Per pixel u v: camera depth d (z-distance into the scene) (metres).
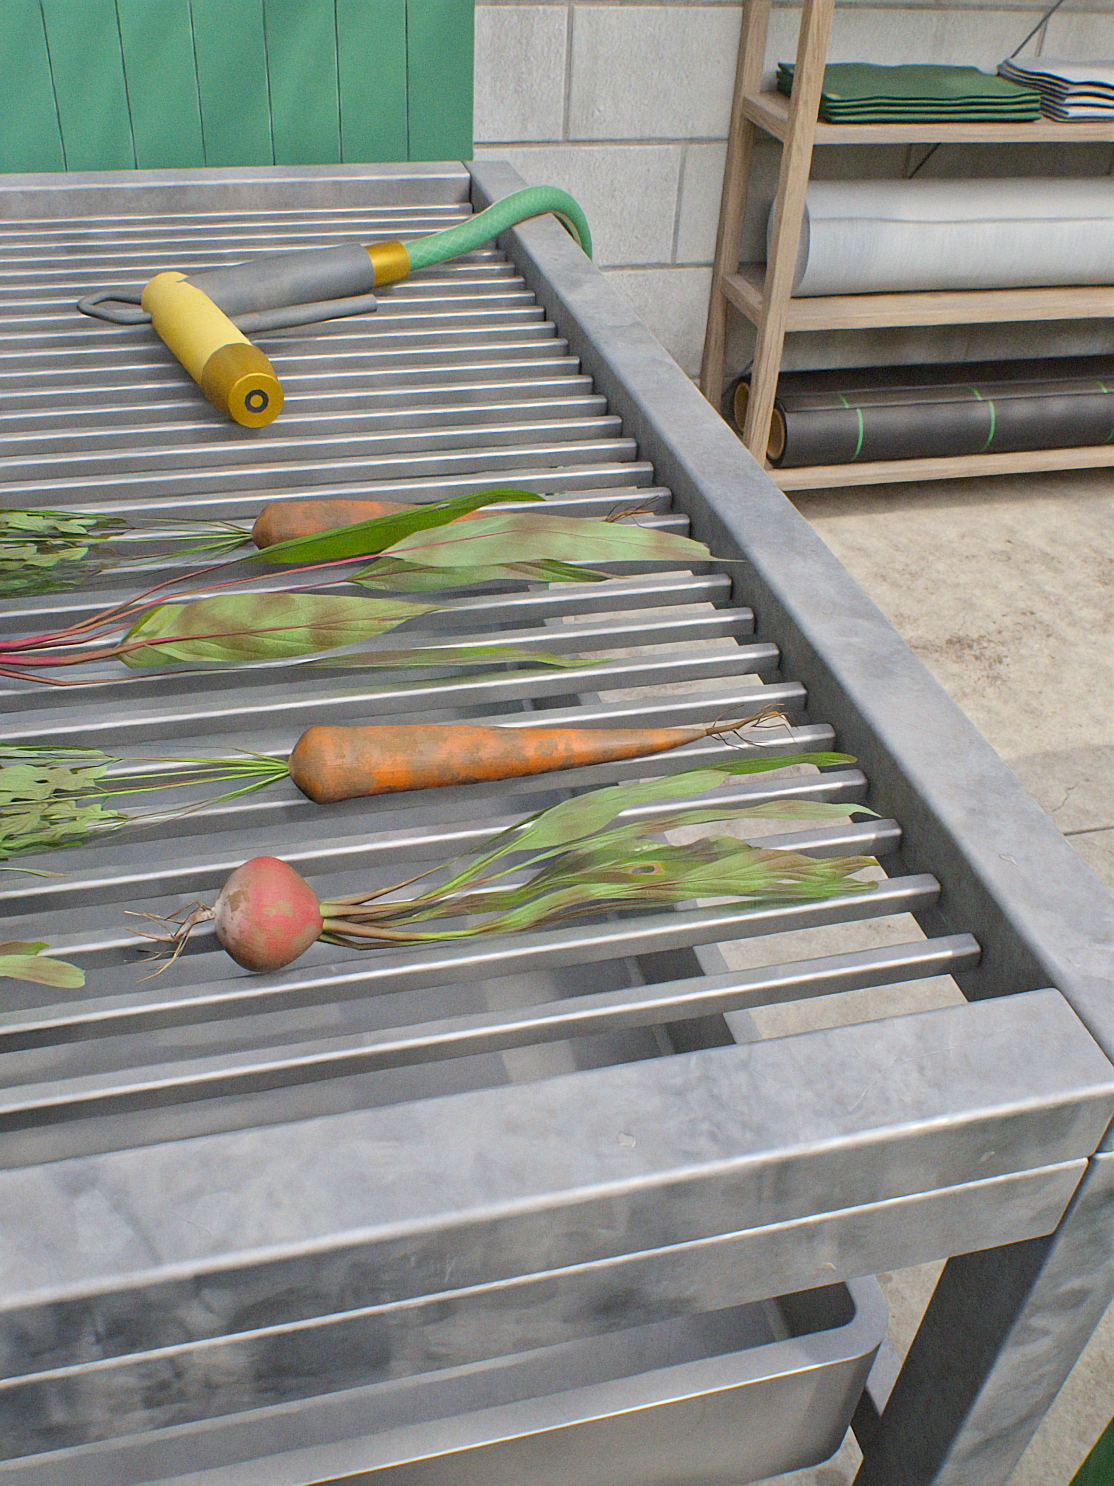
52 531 0.572
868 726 0.445
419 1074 0.650
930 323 2.160
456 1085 0.645
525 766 0.432
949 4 2.111
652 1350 0.544
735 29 2.053
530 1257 0.307
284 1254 0.284
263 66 1.753
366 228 0.908
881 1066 0.329
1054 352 2.549
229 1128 0.620
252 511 0.589
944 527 2.419
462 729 0.429
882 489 2.527
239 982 0.366
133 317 0.698
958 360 2.509
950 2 2.106
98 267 0.809
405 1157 0.303
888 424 2.275
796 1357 0.463
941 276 2.165
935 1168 0.328
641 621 0.519
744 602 0.539
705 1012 0.374
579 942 0.384
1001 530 2.420
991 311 2.174
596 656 2.041
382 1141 0.306
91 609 0.512
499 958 0.379
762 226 2.256
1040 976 0.362
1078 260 2.196
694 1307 0.341
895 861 0.470
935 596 2.225
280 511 0.529
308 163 1.837
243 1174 0.298
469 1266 0.303
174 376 0.701
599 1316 0.332
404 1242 0.291
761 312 2.104
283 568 0.551
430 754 0.421
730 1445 0.484
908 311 2.145
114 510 0.573
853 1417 0.564
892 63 2.142
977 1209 0.346
